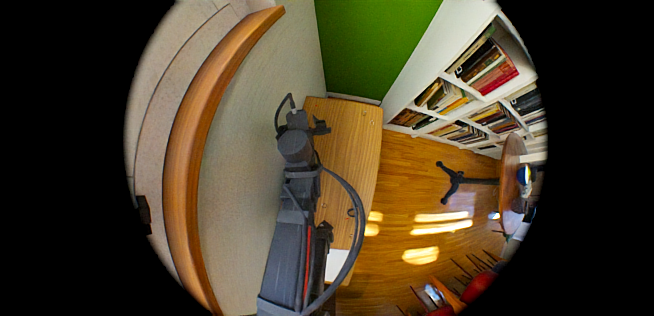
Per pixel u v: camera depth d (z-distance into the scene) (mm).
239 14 138
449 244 723
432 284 579
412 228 823
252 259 225
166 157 82
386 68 643
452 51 210
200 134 101
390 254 770
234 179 200
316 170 226
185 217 67
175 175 77
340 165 451
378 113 496
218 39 128
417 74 439
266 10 156
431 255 717
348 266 79
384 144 1010
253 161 266
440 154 973
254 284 194
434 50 297
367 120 489
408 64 525
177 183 74
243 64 167
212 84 105
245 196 237
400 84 635
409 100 517
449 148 984
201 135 102
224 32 132
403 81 593
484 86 252
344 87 950
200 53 106
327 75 833
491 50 129
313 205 214
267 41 203
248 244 224
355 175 441
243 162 228
